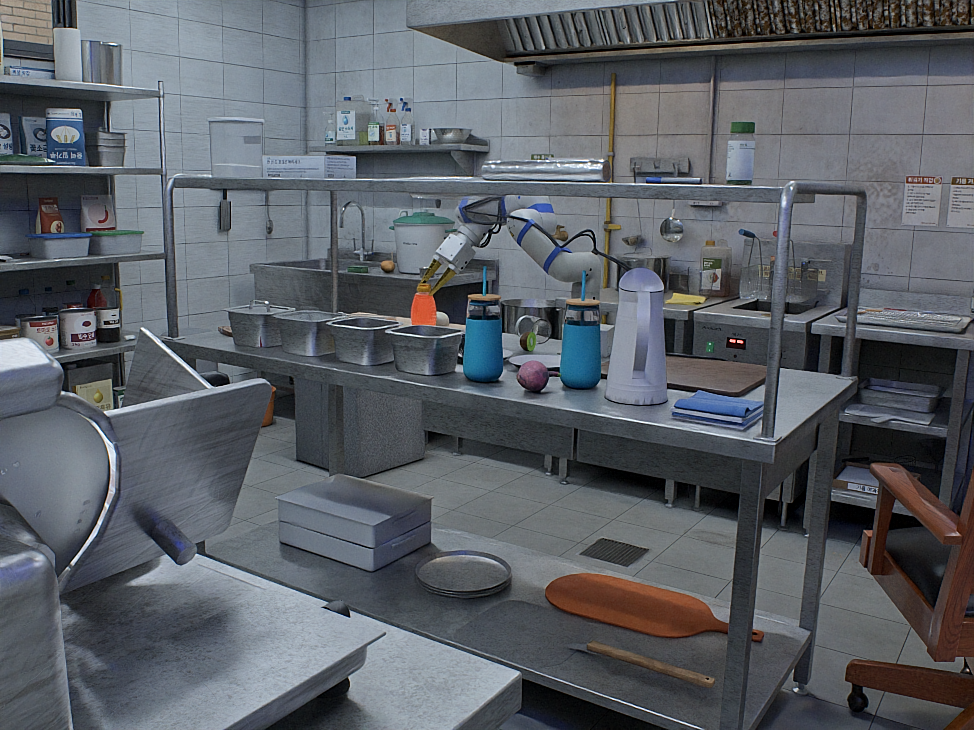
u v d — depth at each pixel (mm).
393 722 774
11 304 4130
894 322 3262
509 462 4430
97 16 4301
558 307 4366
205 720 658
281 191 5465
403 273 4736
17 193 4086
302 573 2653
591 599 2503
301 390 4283
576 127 4552
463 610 2444
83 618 814
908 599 2076
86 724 646
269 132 5325
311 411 4256
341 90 5367
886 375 3904
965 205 3625
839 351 3936
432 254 4665
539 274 4804
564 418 1902
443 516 3690
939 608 1898
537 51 4442
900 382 3665
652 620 2384
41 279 4240
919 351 3813
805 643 2297
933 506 1965
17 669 542
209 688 700
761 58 3993
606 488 4072
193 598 862
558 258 2396
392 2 5064
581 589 2565
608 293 4148
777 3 3692
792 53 3915
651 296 1907
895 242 3801
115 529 797
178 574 914
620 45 4197
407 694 818
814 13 3669
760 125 4043
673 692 2054
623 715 2304
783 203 1605
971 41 3456
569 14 4207
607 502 3891
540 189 1896
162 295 4836
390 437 4238
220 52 4949
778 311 1636
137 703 676
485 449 4641
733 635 1793
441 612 2429
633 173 4420
